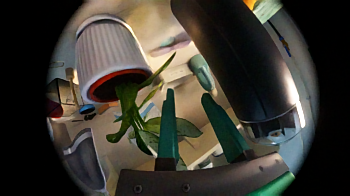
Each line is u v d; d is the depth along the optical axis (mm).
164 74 472
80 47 91
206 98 156
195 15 118
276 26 460
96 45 92
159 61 375
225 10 94
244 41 94
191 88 733
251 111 114
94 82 92
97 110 464
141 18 162
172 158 58
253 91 104
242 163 52
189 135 121
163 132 77
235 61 107
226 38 104
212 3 98
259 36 88
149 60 330
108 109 452
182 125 129
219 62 126
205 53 143
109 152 499
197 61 480
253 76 99
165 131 79
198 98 731
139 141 143
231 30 98
